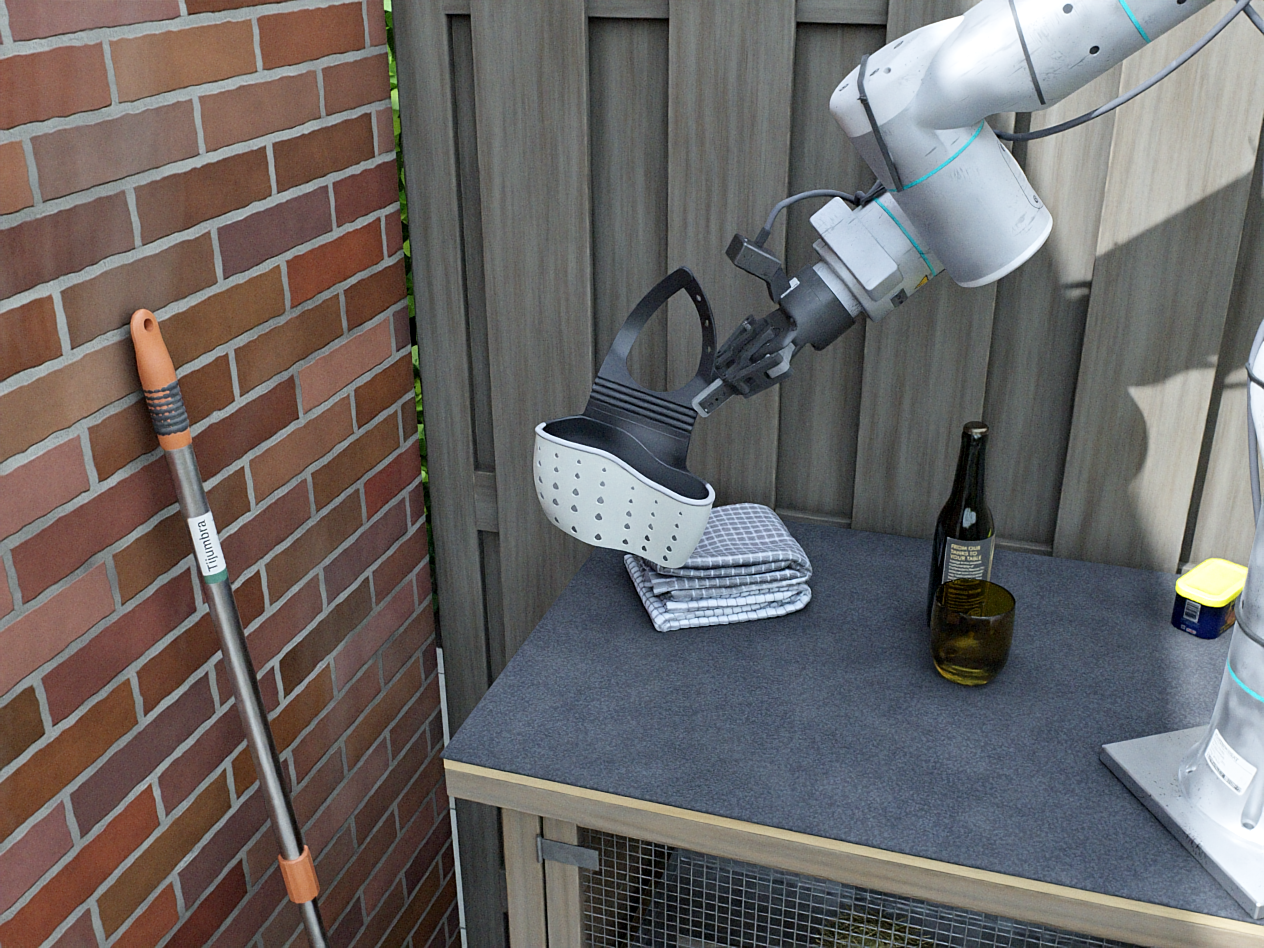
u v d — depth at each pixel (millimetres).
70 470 1085
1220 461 1425
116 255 1106
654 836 1109
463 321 1640
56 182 1027
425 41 1502
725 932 1684
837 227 1174
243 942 1444
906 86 1029
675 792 1098
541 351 1604
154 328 1137
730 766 1130
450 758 1144
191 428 1238
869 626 1344
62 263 1045
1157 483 1425
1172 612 1340
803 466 1589
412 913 1886
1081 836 1042
